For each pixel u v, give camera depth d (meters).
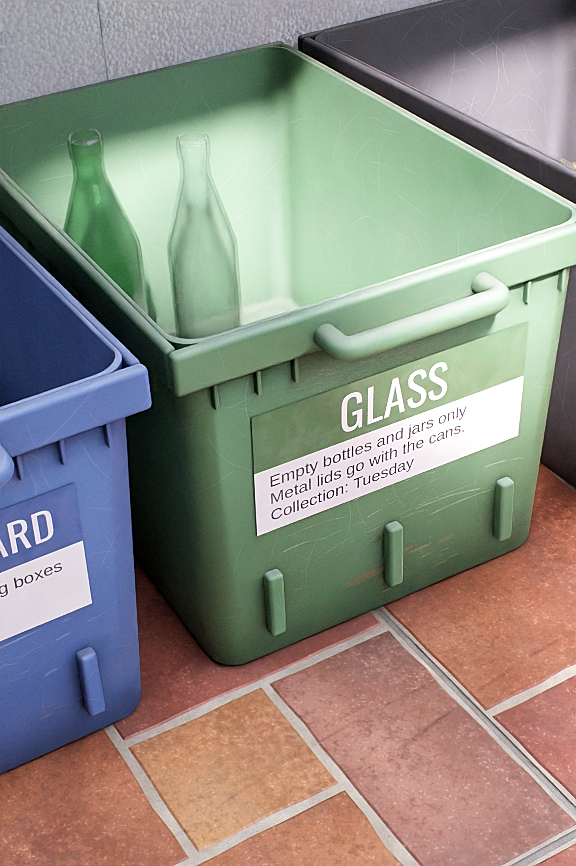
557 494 1.167
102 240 1.262
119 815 0.906
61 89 1.229
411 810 0.898
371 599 1.045
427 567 1.059
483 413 0.995
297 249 1.341
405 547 1.033
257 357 0.849
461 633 1.033
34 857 0.881
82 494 0.845
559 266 0.942
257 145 1.299
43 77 1.215
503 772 0.921
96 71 1.242
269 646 1.014
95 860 0.877
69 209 1.233
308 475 0.938
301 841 0.882
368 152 1.175
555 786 0.912
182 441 0.886
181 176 1.274
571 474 1.165
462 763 0.929
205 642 1.011
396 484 0.990
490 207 1.041
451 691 0.986
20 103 1.170
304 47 1.277
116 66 1.247
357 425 0.936
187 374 0.829
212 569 0.950
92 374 0.872
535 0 1.395
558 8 1.414
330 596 1.019
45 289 0.904
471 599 1.063
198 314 1.350
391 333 0.854
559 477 1.188
